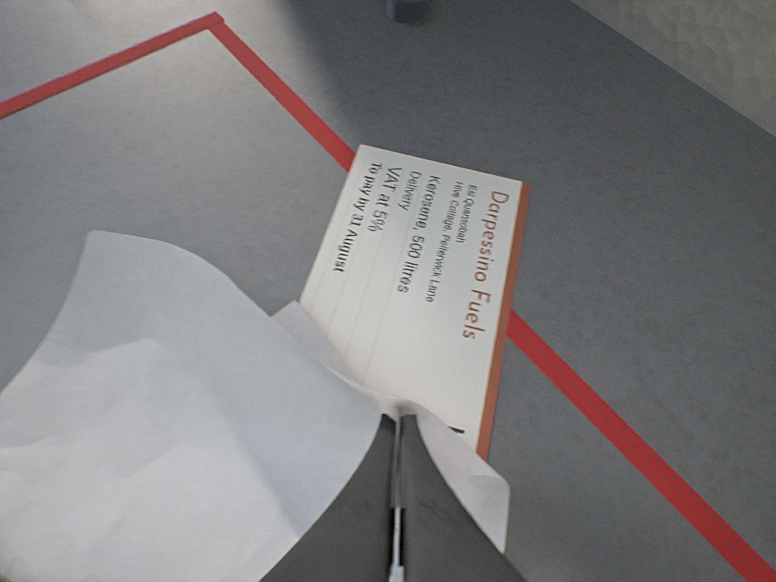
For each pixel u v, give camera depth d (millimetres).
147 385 220
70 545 171
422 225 270
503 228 271
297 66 323
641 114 320
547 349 241
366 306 246
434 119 308
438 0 364
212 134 293
